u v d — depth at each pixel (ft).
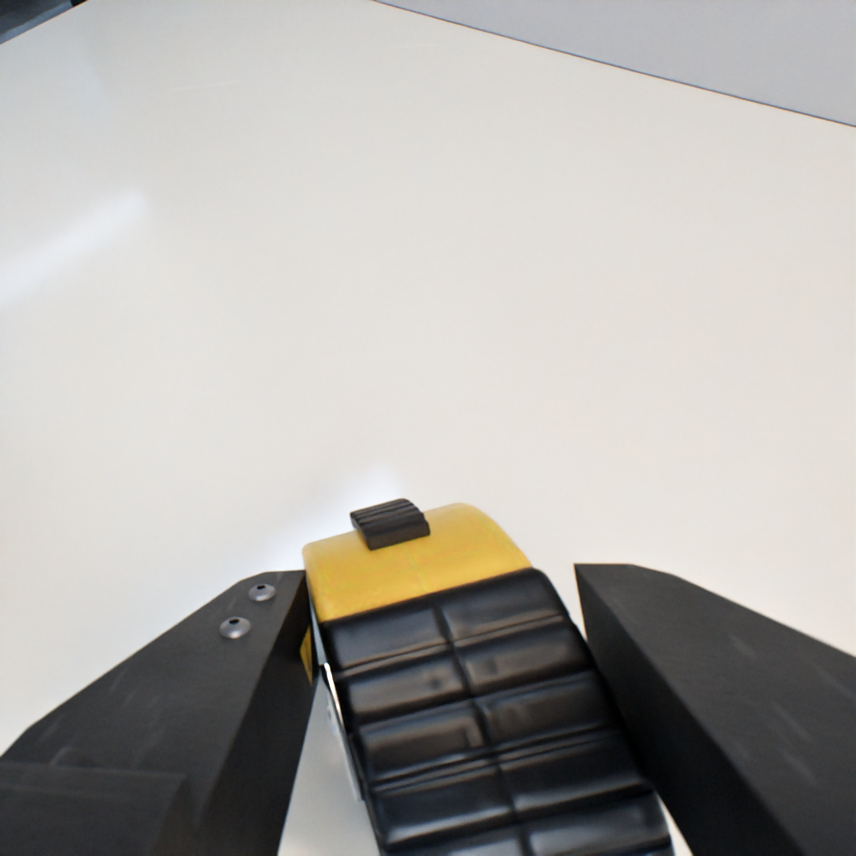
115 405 0.806
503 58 1.137
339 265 0.883
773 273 0.724
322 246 0.916
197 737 0.241
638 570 0.336
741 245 0.758
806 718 0.207
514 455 0.648
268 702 0.287
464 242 0.860
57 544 0.695
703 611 0.284
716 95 0.944
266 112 1.192
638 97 0.982
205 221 1.014
